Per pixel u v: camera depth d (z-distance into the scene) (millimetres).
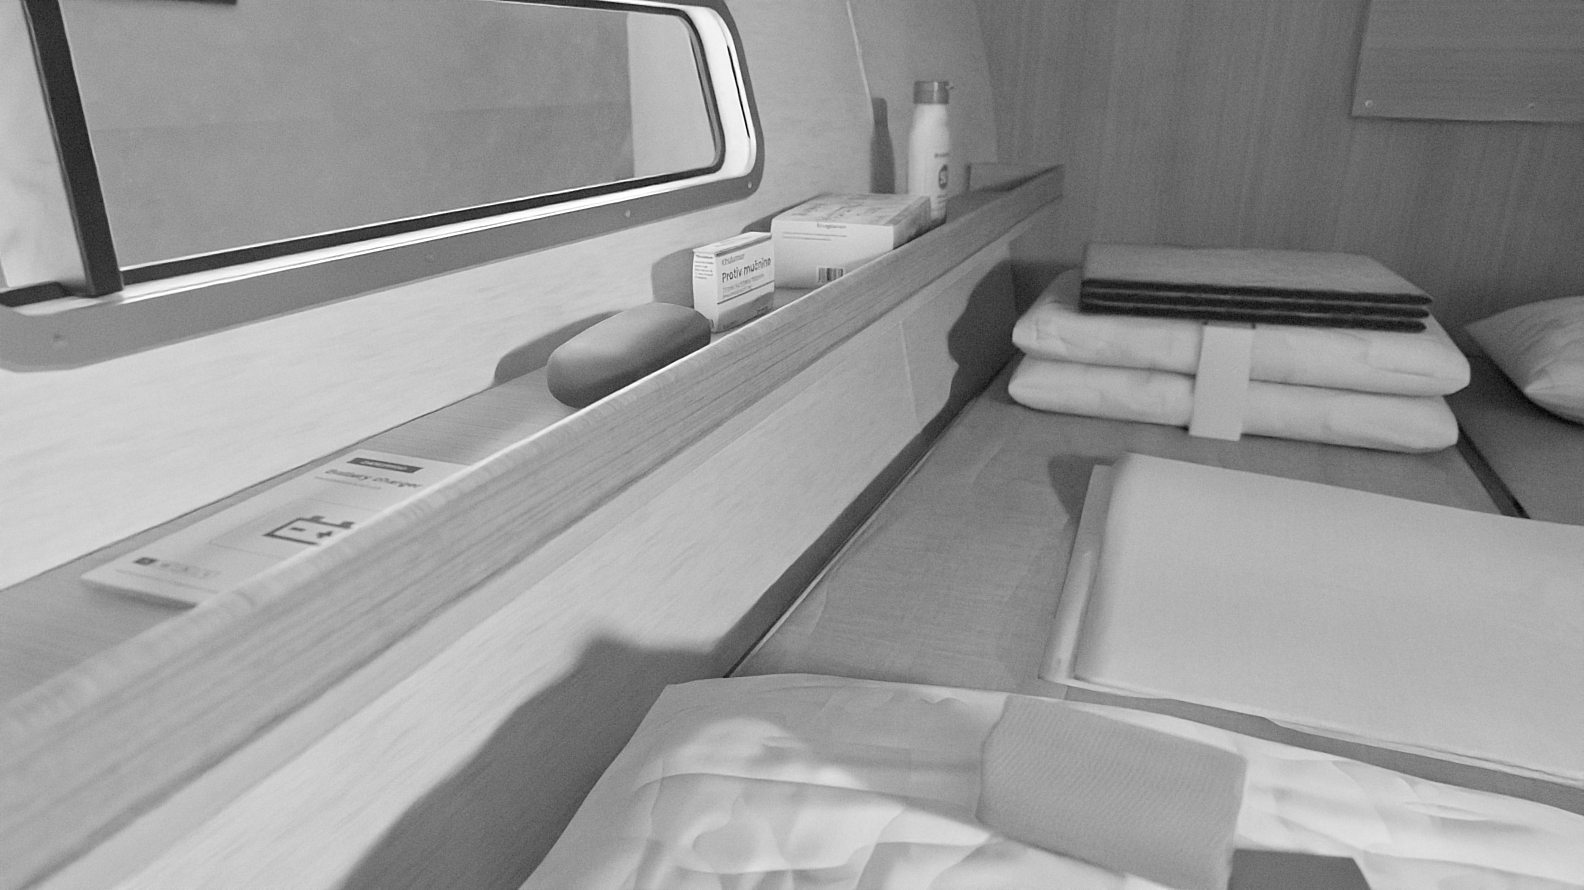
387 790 566
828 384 1139
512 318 675
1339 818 416
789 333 652
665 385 512
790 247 914
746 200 979
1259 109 1728
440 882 598
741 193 961
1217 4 1698
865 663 803
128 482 447
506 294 670
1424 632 840
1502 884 385
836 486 1147
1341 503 998
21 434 409
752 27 1012
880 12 1358
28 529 410
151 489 456
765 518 989
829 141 1164
